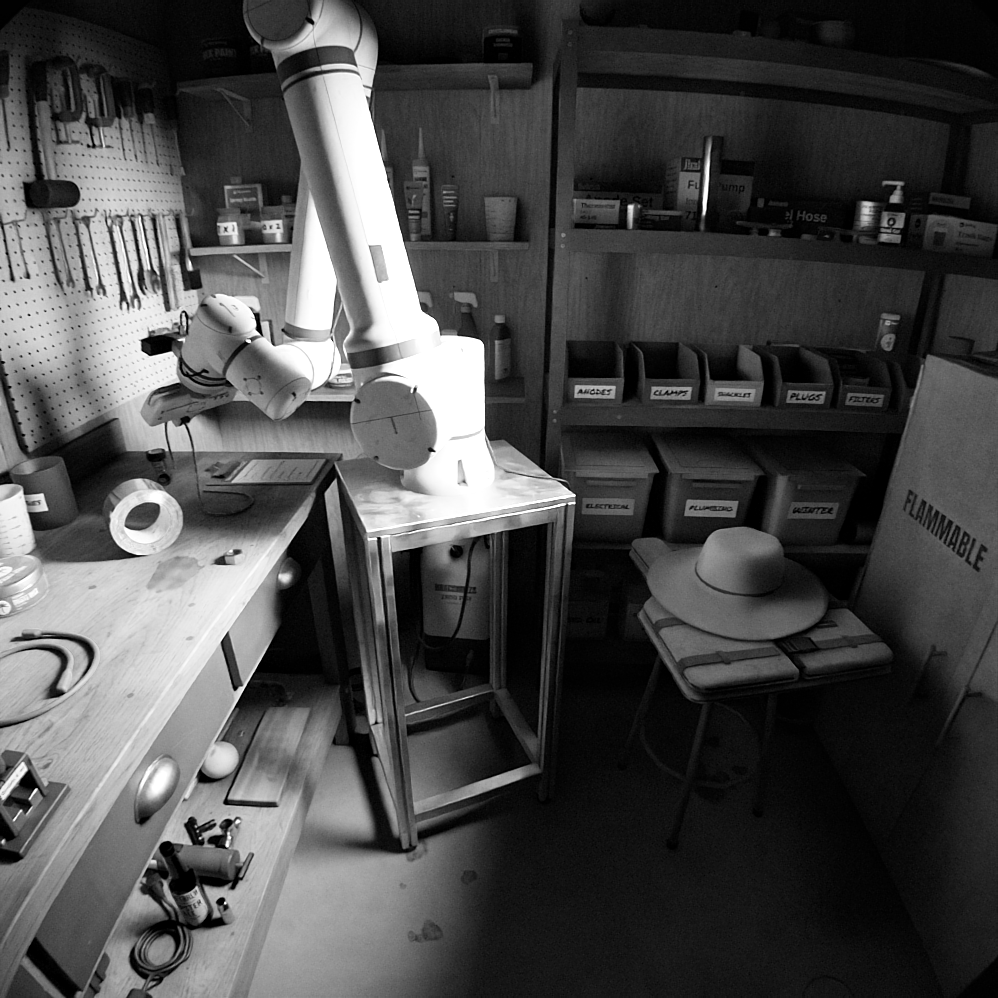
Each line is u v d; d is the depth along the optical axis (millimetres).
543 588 1820
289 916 1295
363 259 867
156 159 1449
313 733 1499
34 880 475
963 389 1141
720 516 1734
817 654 1130
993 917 936
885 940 1212
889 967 1152
